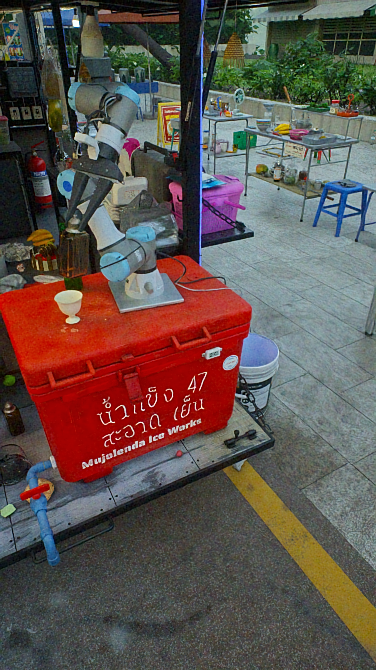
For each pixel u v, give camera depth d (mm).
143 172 2235
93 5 2564
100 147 1019
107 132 1017
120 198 1973
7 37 5138
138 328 1294
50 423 1269
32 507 1308
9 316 1356
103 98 1026
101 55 2671
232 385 1571
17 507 1442
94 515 1414
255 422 1751
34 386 1171
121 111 1018
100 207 1217
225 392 1573
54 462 1439
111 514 1429
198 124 1589
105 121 1016
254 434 1684
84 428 1339
